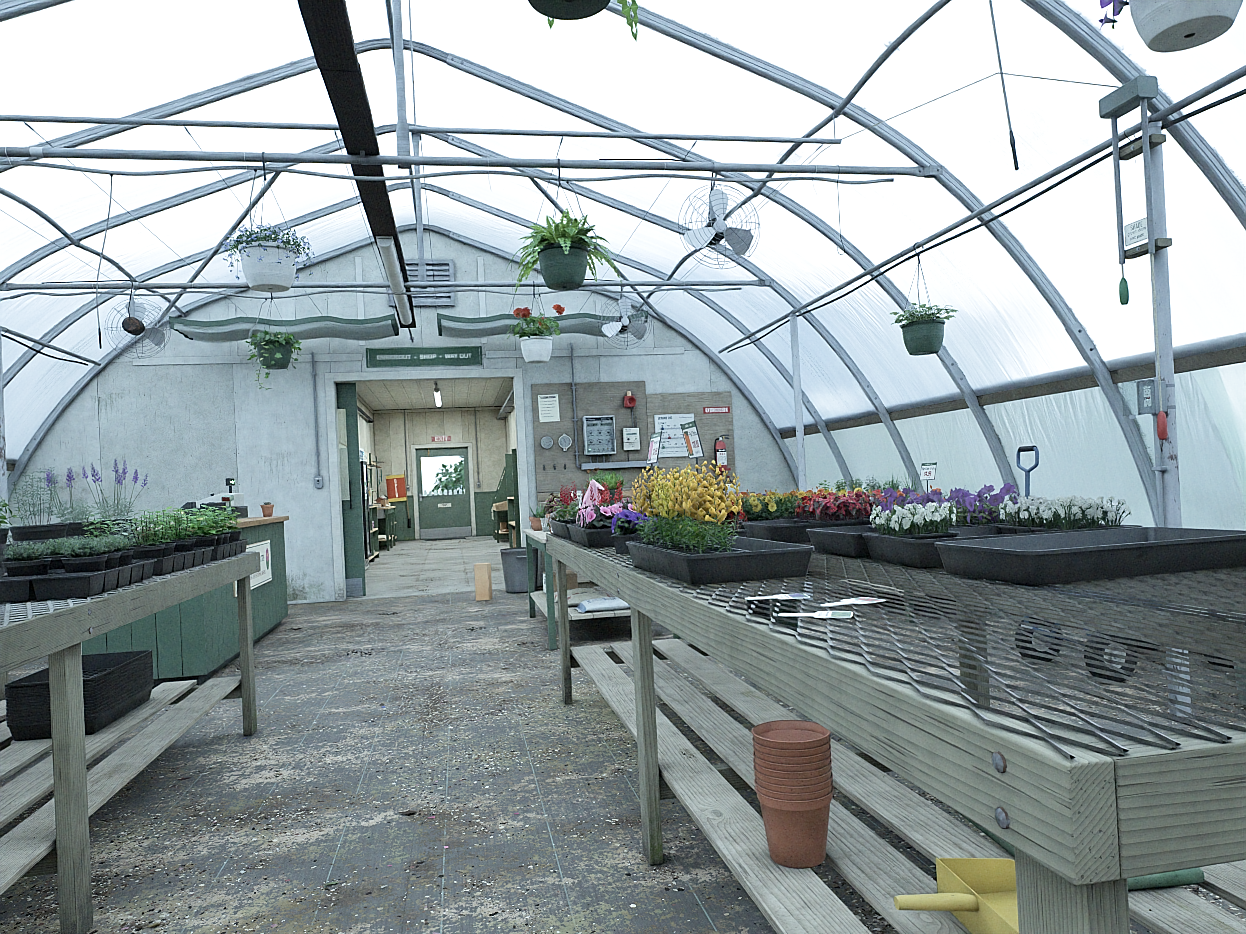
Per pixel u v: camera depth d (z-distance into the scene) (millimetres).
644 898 2103
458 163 4071
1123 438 4860
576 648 4104
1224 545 1576
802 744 1661
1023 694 3799
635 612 2304
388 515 17998
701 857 2316
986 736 714
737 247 4262
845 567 1977
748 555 1759
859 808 2600
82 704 2100
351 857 2430
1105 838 622
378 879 2283
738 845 1801
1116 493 5077
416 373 8780
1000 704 3658
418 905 2119
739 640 1335
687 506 1782
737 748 2452
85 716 2944
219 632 5150
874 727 908
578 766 3124
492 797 2851
